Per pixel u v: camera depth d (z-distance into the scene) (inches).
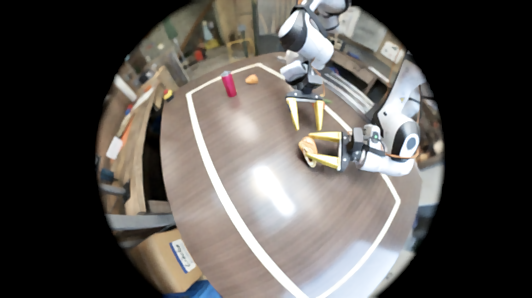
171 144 15.22
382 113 7.55
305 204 11.81
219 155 14.28
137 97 22.78
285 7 48.21
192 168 13.51
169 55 33.47
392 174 7.05
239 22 72.42
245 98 18.91
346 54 30.97
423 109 51.28
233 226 10.79
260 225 10.93
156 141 39.50
